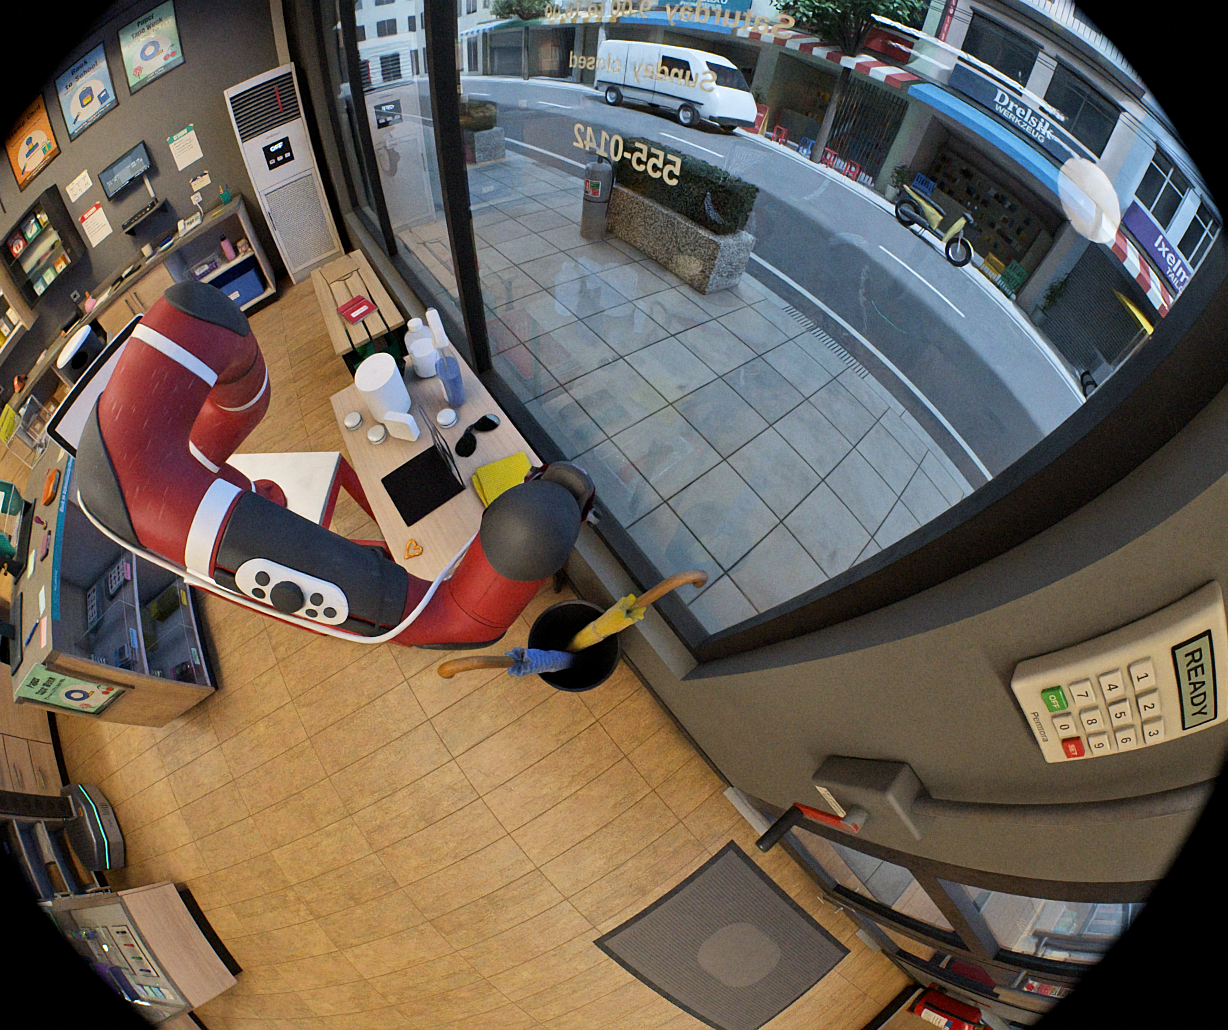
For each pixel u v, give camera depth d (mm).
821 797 558
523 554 348
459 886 912
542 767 1169
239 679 1137
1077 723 100
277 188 1684
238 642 1208
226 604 1271
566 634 1398
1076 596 117
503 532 348
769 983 680
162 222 1278
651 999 681
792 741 558
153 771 790
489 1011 605
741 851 1028
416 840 980
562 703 1284
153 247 1338
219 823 798
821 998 577
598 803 1120
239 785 920
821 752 487
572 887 953
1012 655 172
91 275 991
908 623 286
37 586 355
